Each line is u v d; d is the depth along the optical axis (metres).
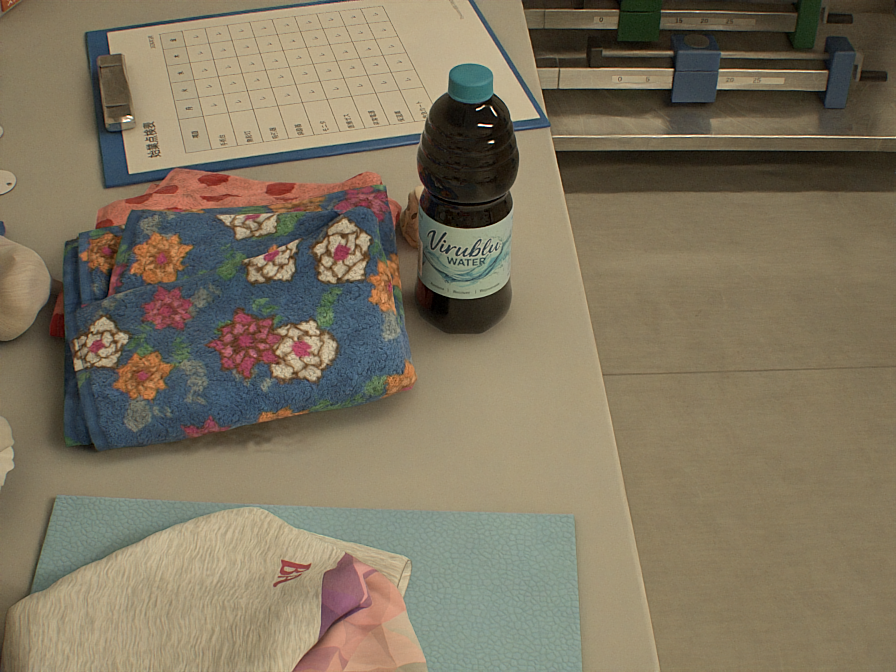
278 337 0.788
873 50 2.600
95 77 1.080
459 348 0.852
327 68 1.091
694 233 2.372
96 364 0.789
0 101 1.059
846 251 2.346
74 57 1.110
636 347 2.149
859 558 1.833
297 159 0.999
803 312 2.221
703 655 1.713
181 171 0.955
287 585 0.669
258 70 1.087
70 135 1.023
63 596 0.662
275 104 1.050
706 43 2.354
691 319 2.202
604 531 0.744
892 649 1.716
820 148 2.373
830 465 1.964
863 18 2.699
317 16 1.155
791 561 1.829
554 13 2.529
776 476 1.947
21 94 1.067
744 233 2.376
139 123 1.028
